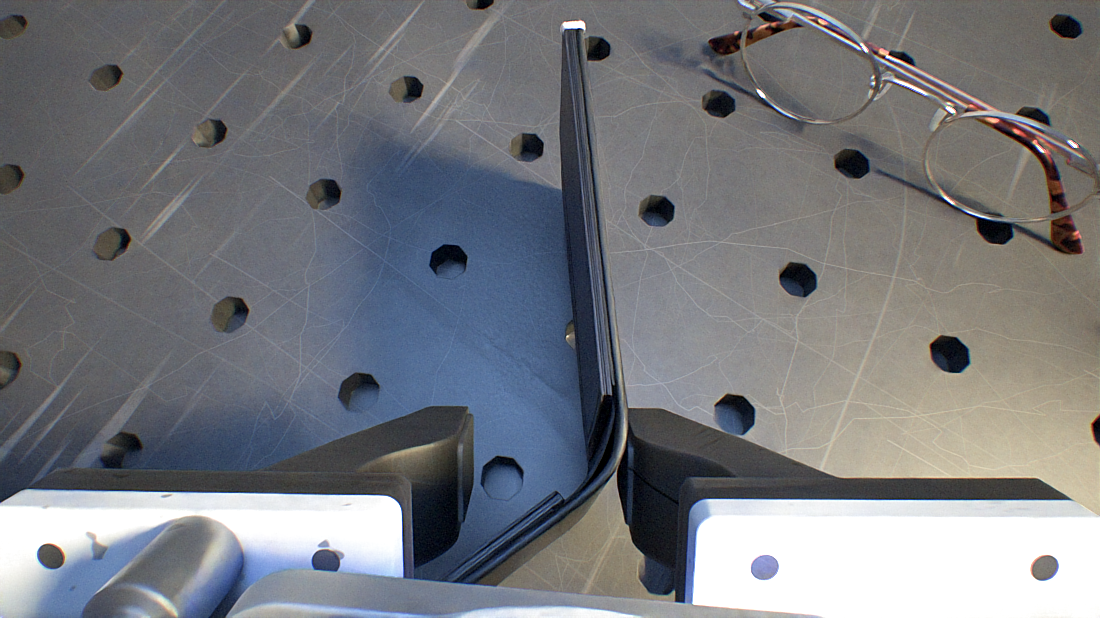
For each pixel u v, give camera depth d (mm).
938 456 204
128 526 71
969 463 203
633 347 218
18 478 203
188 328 221
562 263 229
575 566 193
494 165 243
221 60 261
